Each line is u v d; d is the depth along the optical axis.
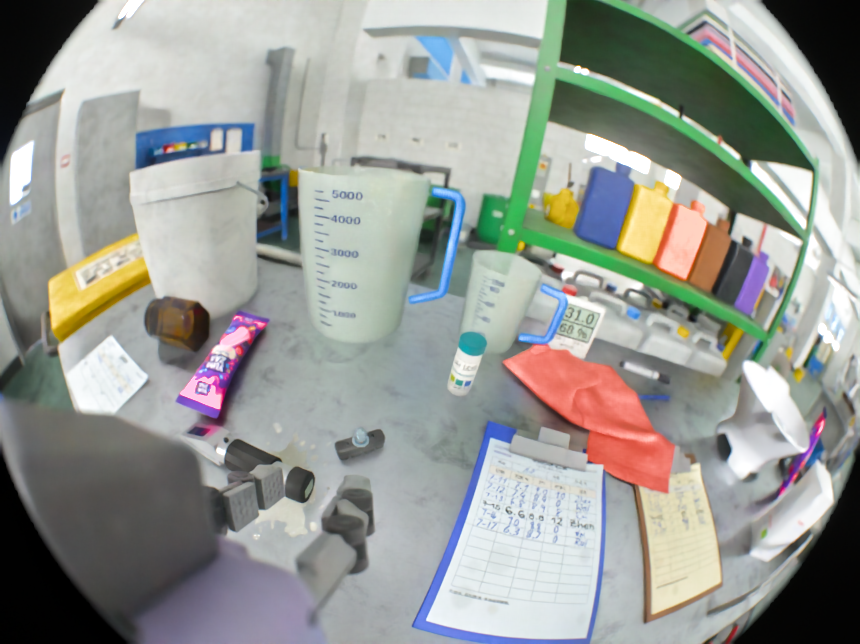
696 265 0.485
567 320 0.445
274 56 2.099
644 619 0.079
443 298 0.569
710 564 0.097
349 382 0.336
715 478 0.215
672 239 0.479
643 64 0.385
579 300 0.431
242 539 0.143
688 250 0.471
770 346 0.767
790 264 2.221
